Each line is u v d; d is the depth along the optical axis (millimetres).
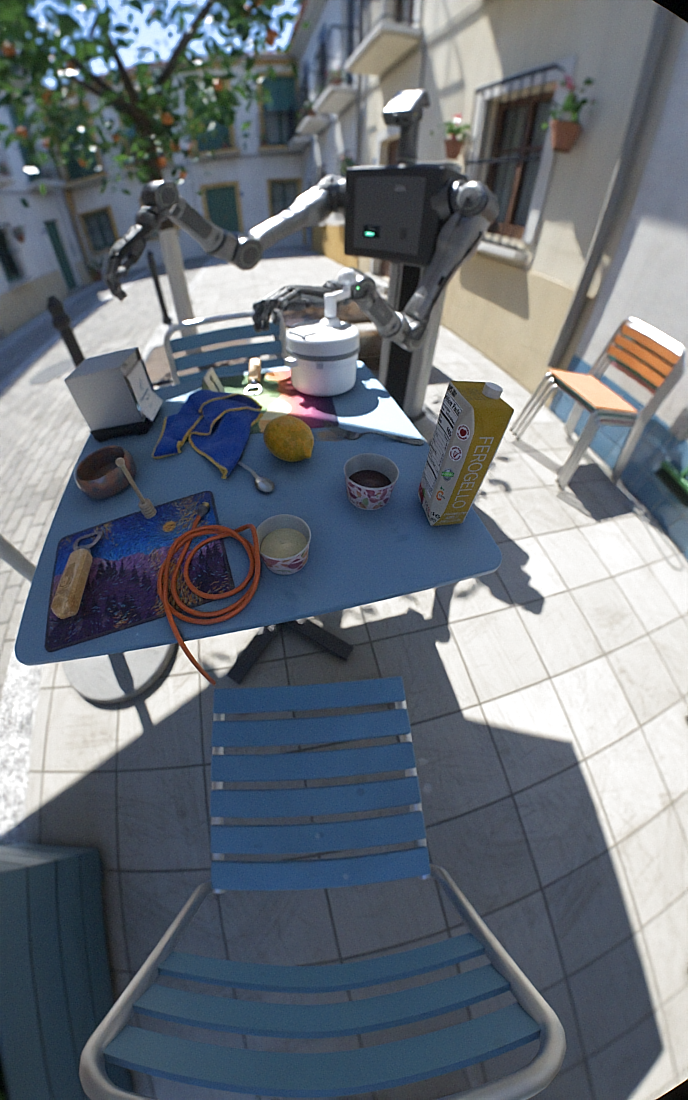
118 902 601
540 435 1894
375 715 577
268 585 399
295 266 6070
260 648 1055
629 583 1217
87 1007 336
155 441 592
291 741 550
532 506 1498
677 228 817
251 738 552
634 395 1420
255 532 383
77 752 853
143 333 3348
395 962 242
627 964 416
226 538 443
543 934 533
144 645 352
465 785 821
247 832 460
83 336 3658
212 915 611
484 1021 139
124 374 517
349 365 624
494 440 326
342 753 539
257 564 368
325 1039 405
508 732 905
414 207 689
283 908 633
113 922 563
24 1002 233
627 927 487
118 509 482
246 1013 174
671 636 1049
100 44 554
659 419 1305
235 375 758
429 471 417
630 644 1047
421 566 414
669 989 322
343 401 664
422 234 736
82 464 495
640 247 1043
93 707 947
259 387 693
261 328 631
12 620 1131
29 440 2001
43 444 1944
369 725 566
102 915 552
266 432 505
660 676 955
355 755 537
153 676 986
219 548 431
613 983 392
